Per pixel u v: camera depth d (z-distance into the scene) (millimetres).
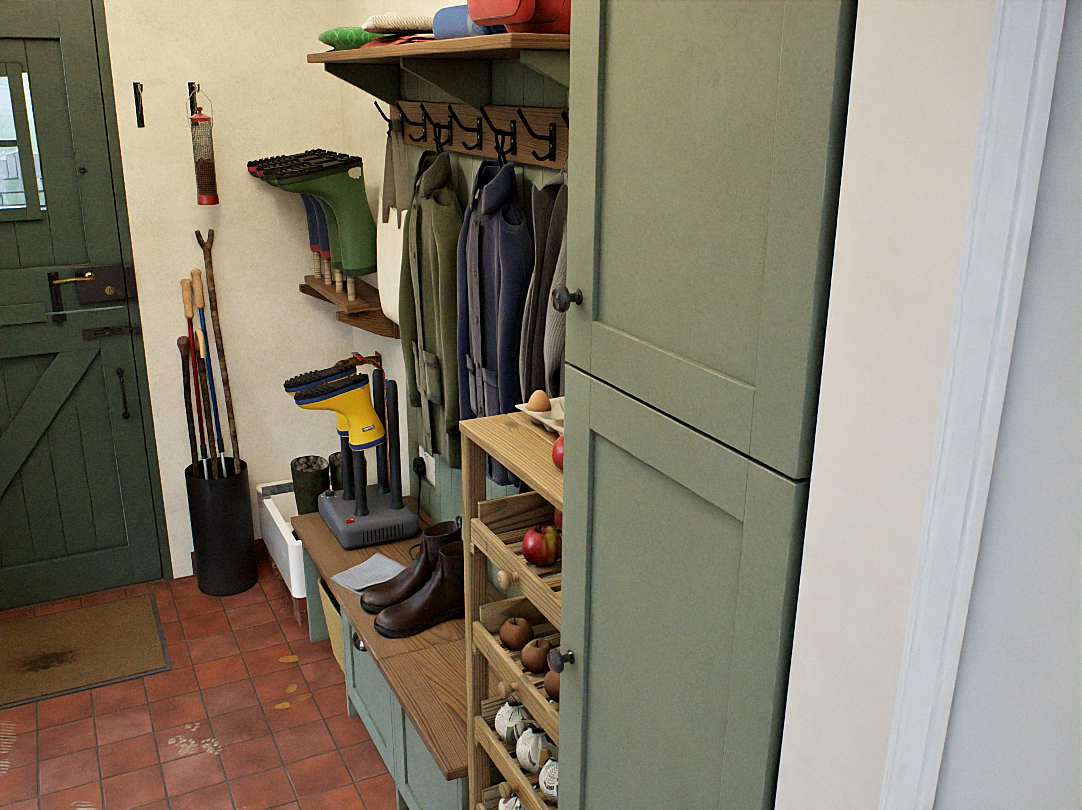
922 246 694
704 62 894
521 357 1919
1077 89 647
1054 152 669
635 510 1121
